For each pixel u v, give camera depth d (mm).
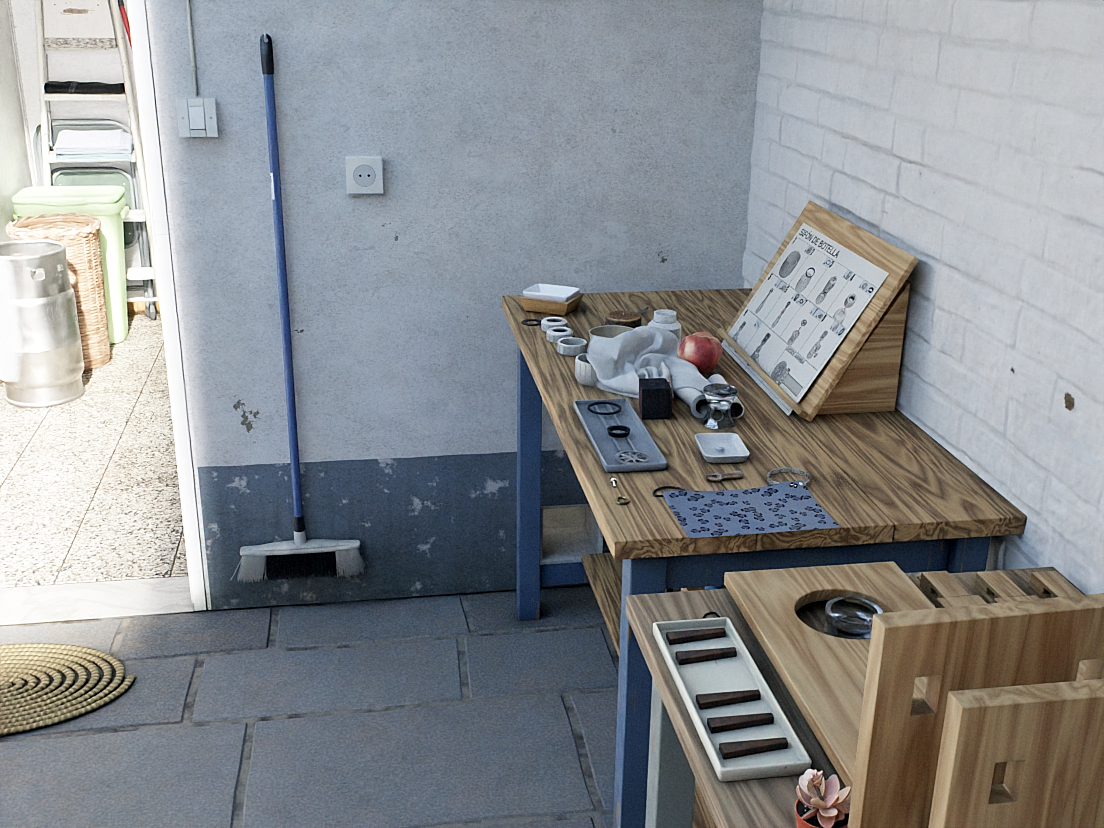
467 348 3075
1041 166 1753
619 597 2983
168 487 3949
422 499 3203
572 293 2798
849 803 1181
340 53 2776
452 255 2984
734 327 2586
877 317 2122
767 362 2379
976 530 1822
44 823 2439
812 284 2371
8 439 4313
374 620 3188
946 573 1693
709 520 1796
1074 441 1709
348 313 2996
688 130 2967
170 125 2775
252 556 3137
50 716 2757
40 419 4499
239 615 3200
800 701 1387
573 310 2841
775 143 2843
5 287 4442
